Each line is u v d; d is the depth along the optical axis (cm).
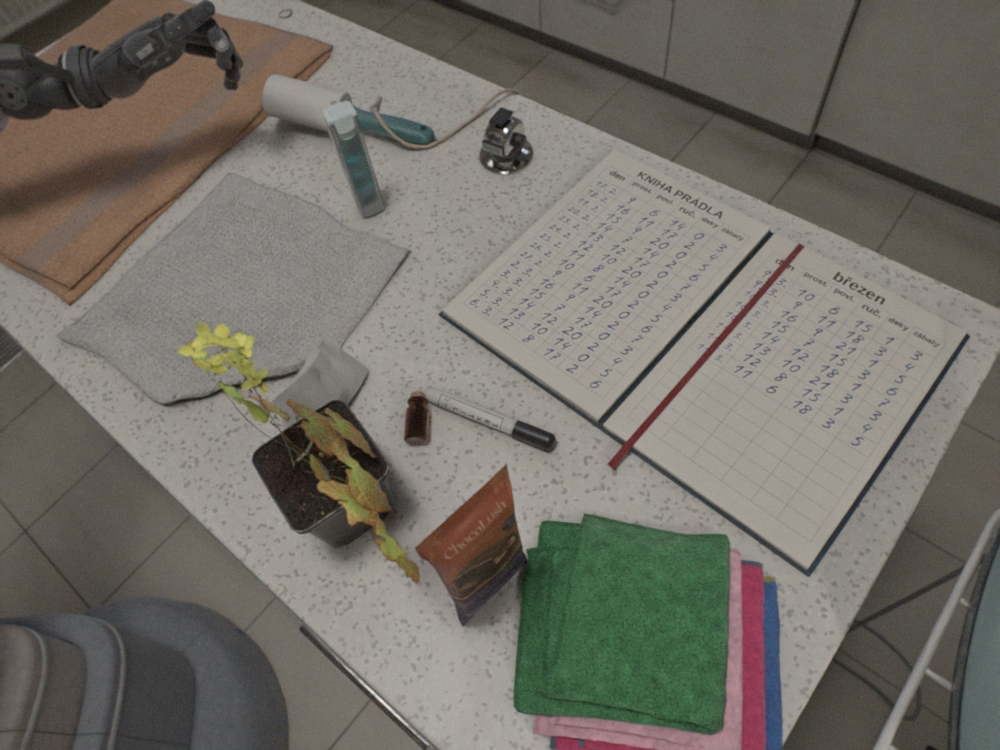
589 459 65.3
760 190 195.5
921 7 152.0
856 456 61.9
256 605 150.7
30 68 69.7
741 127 208.8
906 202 188.1
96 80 75.2
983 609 53.4
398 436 68.7
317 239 82.5
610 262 75.5
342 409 60.1
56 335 80.0
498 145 82.8
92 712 98.9
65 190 91.3
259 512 66.1
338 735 135.9
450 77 96.1
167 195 88.4
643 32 201.0
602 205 79.8
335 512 55.2
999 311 68.7
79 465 173.2
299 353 74.4
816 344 68.1
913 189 190.1
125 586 155.8
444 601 60.1
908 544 142.8
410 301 77.1
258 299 79.1
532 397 69.3
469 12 250.8
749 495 61.2
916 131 171.6
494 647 57.7
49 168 94.2
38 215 89.4
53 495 169.6
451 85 95.2
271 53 101.6
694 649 52.3
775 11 171.2
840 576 57.7
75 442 176.7
